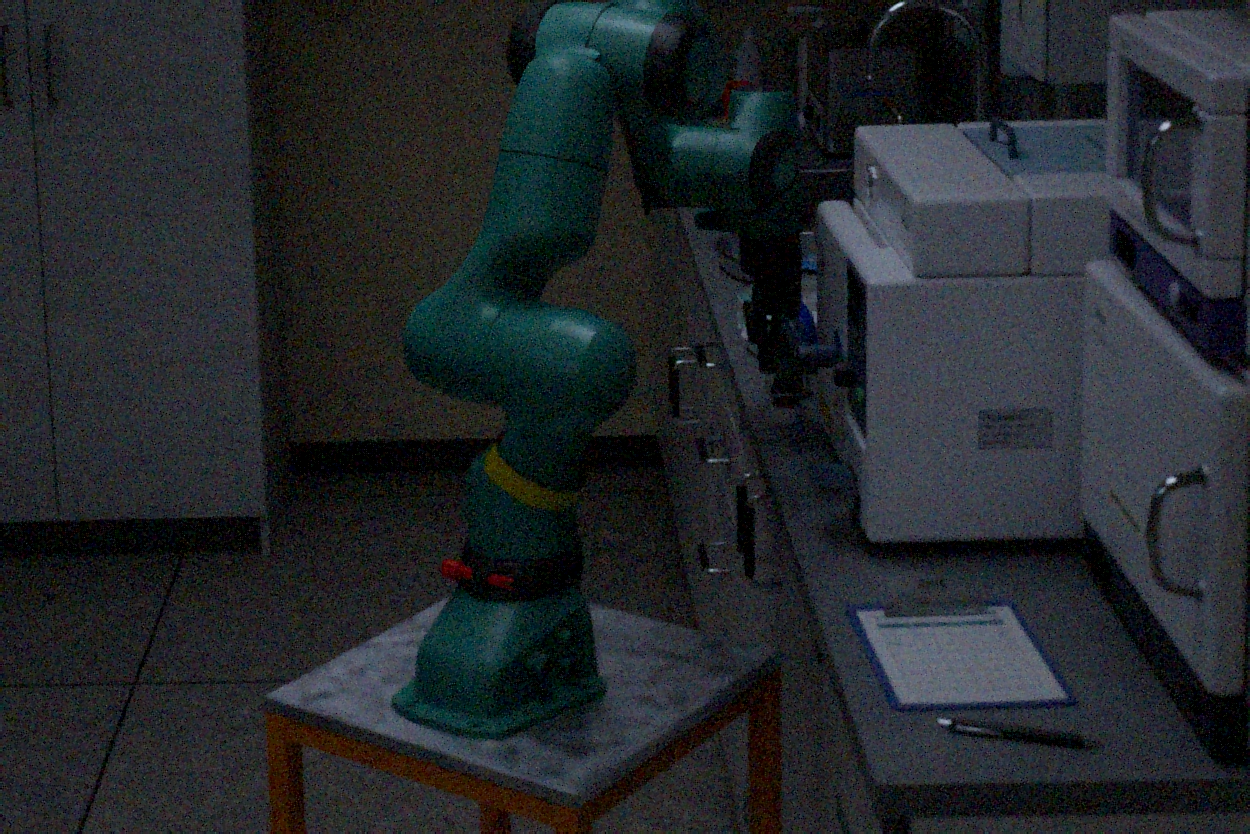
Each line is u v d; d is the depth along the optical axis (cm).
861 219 266.5
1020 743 196.7
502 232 224.2
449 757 215.5
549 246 223.5
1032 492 236.8
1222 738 190.4
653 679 230.2
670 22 230.9
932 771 192.2
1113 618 222.1
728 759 366.3
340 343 540.4
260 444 487.2
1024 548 240.8
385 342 540.0
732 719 229.1
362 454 543.7
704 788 382.2
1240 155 185.6
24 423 488.0
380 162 532.6
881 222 252.0
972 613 223.1
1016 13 357.9
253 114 484.5
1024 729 197.0
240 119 475.2
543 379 218.5
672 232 464.4
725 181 266.0
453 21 526.4
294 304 539.1
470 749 216.2
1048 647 216.0
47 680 433.4
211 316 482.7
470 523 228.0
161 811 380.5
